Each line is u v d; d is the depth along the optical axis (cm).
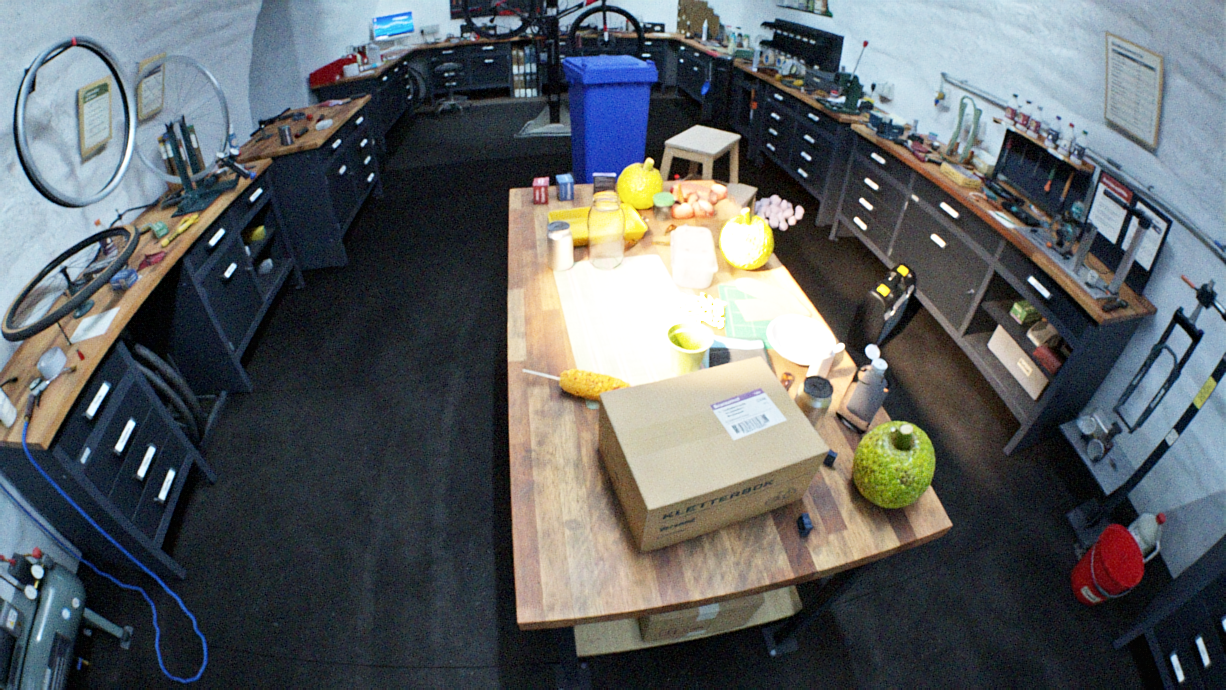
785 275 129.9
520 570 68.6
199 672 104.5
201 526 148.9
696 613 101.6
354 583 141.4
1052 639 106.8
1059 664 98.3
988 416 193.9
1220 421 90.2
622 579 67.7
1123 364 153.2
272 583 136.7
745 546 71.2
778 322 108.8
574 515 76.1
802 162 343.7
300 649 120.5
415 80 553.6
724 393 77.5
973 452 178.6
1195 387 106.7
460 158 433.4
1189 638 57.0
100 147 145.1
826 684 115.6
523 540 72.5
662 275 128.4
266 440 185.1
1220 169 73.6
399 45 597.5
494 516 165.2
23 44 69.2
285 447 183.1
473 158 431.9
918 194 225.6
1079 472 160.9
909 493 66.6
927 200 219.3
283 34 355.5
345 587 139.9
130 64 145.1
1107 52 110.4
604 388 91.6
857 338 227.8
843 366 102.2
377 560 149.0
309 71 396.6
